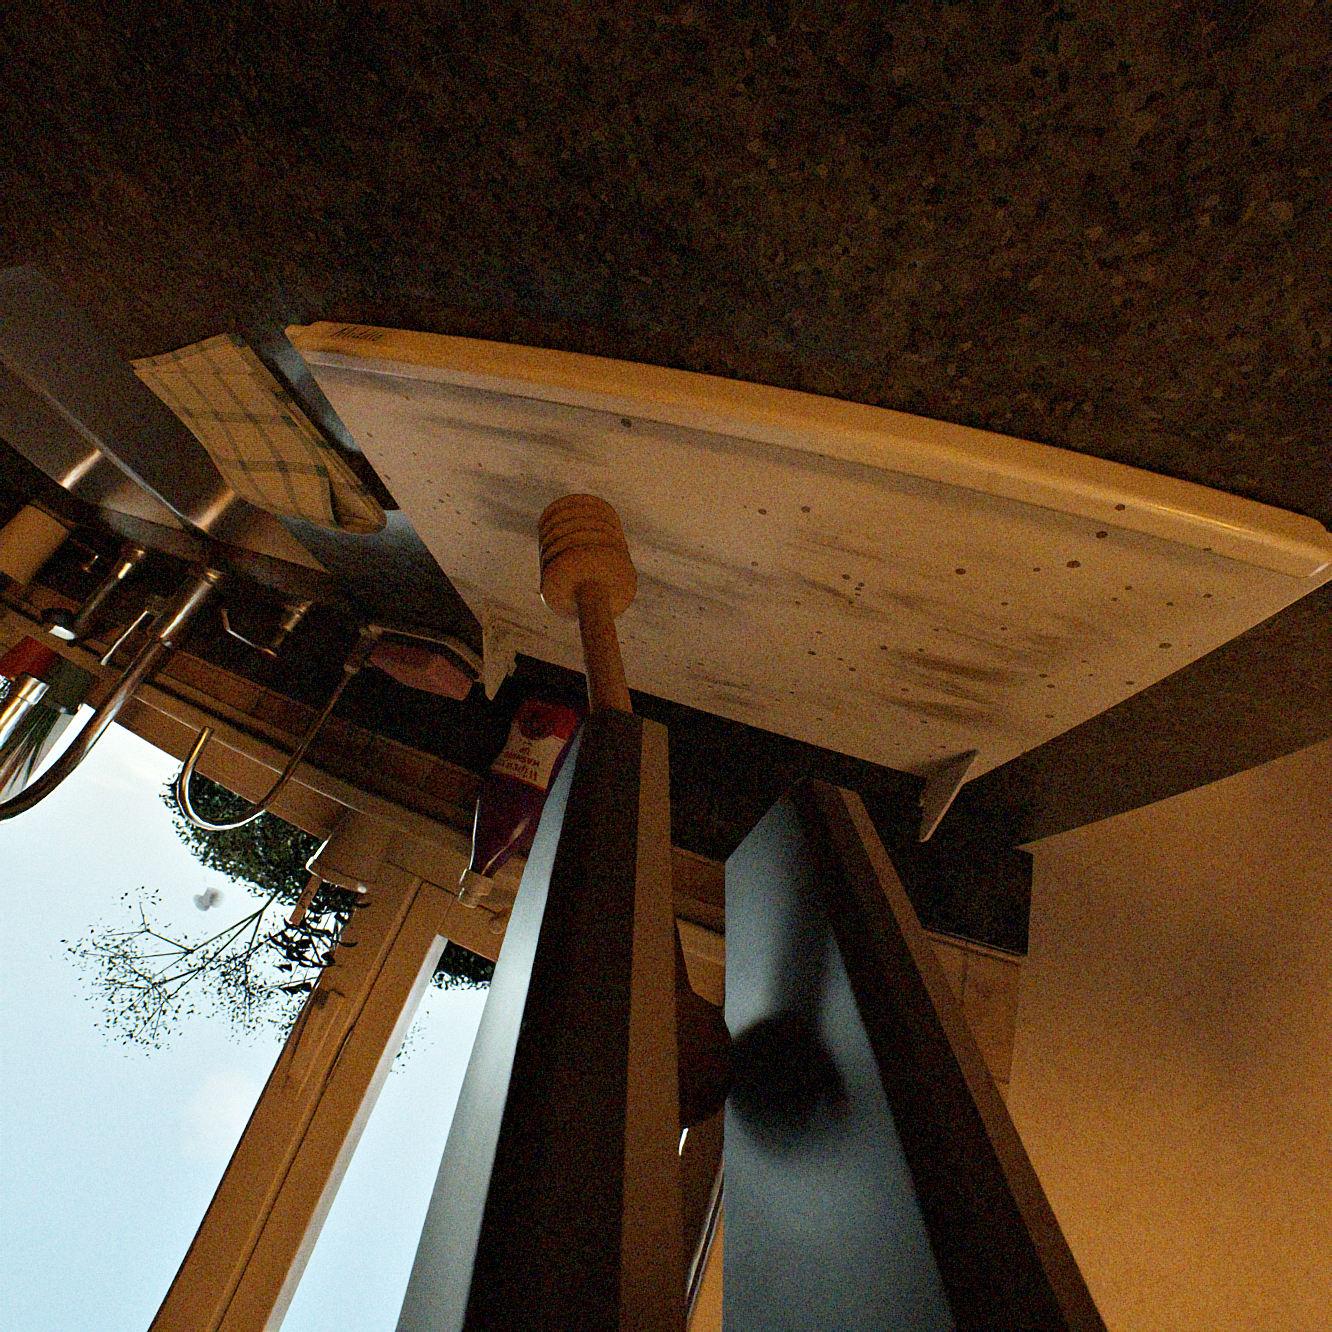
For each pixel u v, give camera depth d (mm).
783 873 56
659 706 495
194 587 685
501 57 116
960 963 471
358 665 606
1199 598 173
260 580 633
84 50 134
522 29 110
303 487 318
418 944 596
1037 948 478
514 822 487
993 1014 447
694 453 202
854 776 480
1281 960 439
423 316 196
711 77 109
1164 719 251
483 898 608
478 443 240
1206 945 457
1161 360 125
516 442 231
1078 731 289
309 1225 456
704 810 559
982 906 485
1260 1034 412
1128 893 492
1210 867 493
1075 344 130
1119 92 86
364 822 581
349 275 189
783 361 166
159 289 226
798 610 269
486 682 441
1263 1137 372
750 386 172
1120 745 286
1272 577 154
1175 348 121
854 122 108
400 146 142
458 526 315
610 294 165
